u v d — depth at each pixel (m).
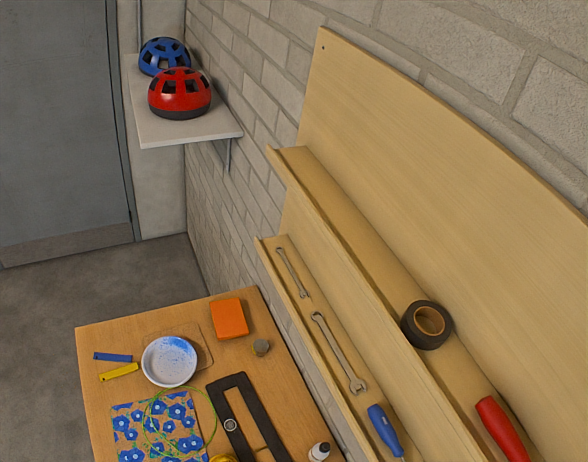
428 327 0.428
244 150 1.078
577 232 0.266
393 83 0.445
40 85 1.414
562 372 0.291
